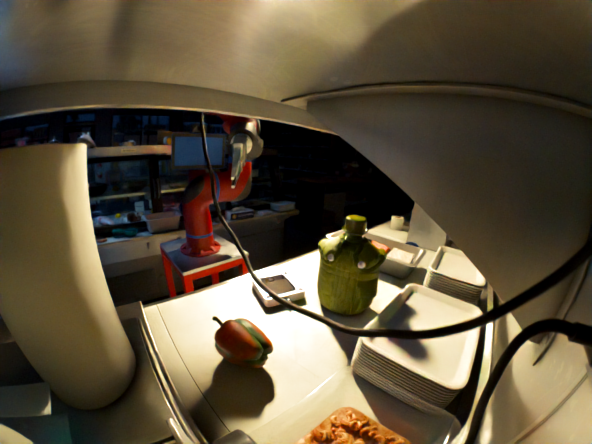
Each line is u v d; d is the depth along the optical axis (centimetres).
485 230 15.1
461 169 16.2
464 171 16.0
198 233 94.8
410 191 20.1
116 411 10.0
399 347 26.7
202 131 24.5
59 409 6.2
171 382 21.2
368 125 22.3
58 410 6.0
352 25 9.8
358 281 40.9
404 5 6.8
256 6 8.4
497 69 9.1
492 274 14.6
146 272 135.9
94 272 12.7
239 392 24.5
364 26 9.7
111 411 9.7
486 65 9.3
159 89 19.3
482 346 25.0
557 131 8.6
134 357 16.6
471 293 35.8
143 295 135.7
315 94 25.1
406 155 19.9
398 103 19.4
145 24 8.1
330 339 37.3
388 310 34.3
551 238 10.2
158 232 126.8
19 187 5.7
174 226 134.3
